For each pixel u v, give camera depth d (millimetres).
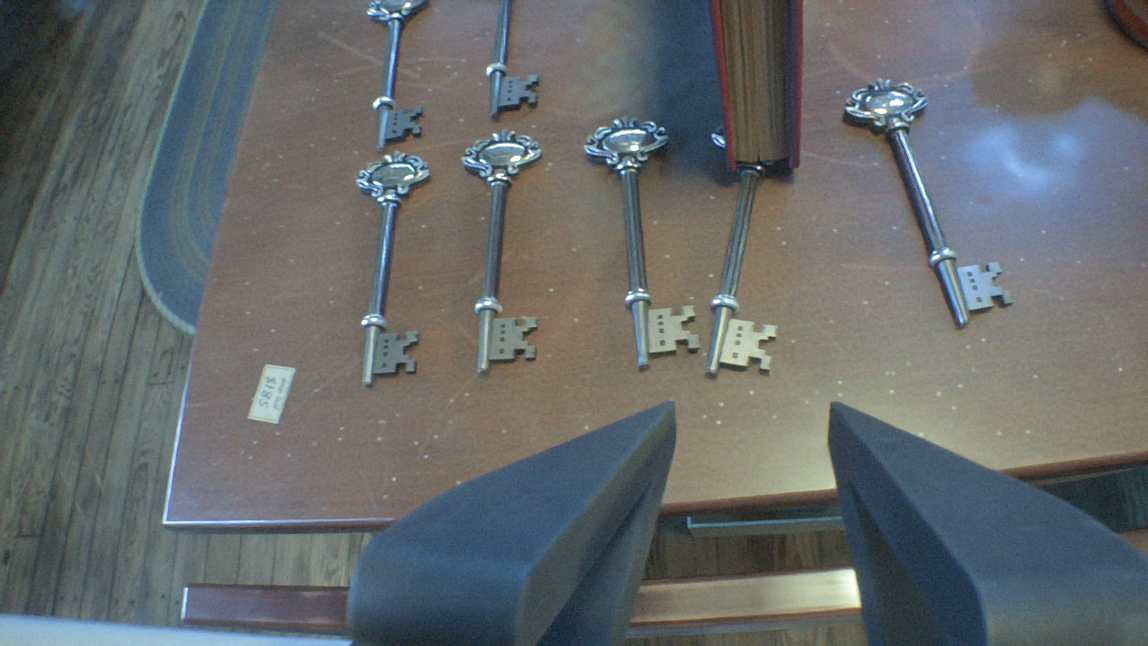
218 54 1613
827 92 319
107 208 1493
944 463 98
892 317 272
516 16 380
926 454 102
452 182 343
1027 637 61
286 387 316
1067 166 281
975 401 253
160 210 1439
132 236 1435
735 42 244
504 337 297
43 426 1287
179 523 301
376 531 295
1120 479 868
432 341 310
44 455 1258
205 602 305
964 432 249
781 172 307
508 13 374
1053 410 245
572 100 347
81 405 1285
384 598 74
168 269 1364
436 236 332
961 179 289
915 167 286
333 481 294
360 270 334
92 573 1133
